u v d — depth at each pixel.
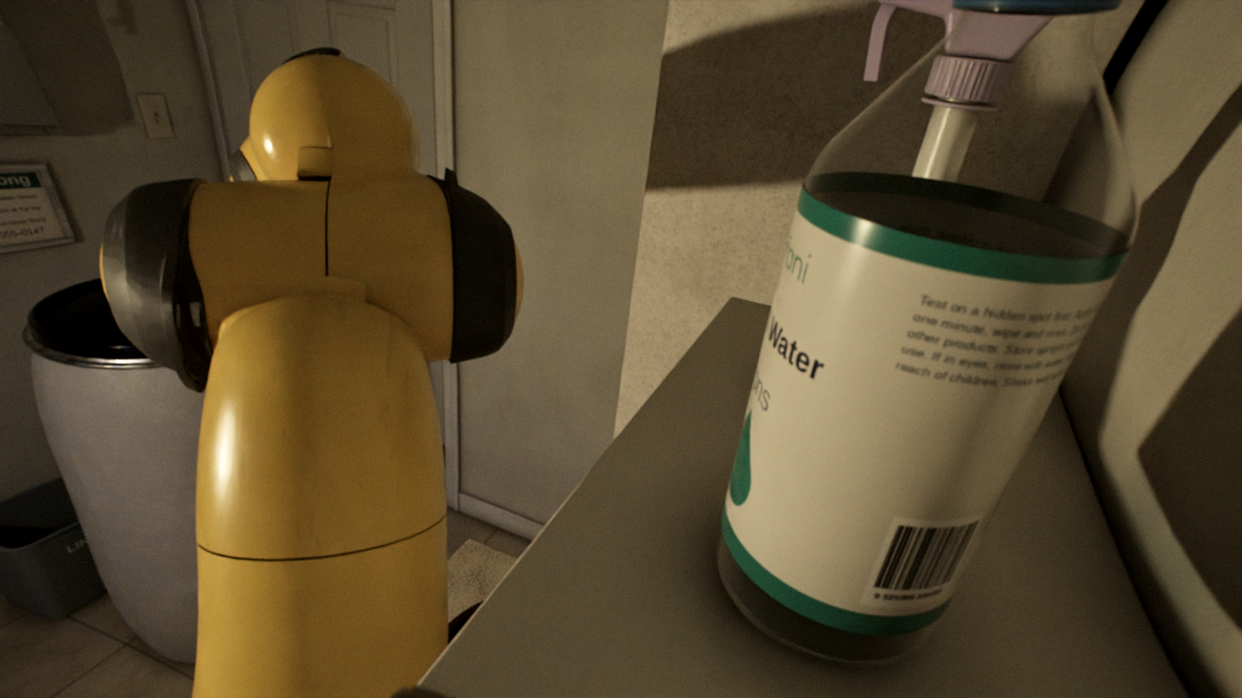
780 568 0.208
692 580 0.245
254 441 0.269
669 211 0.707
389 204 0.363
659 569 0.248
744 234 0.684
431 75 1.710
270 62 1.905
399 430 0.292
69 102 1.752
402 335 0.306
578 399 1.953
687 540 0.263
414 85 1.743
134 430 1.365
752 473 0.212
